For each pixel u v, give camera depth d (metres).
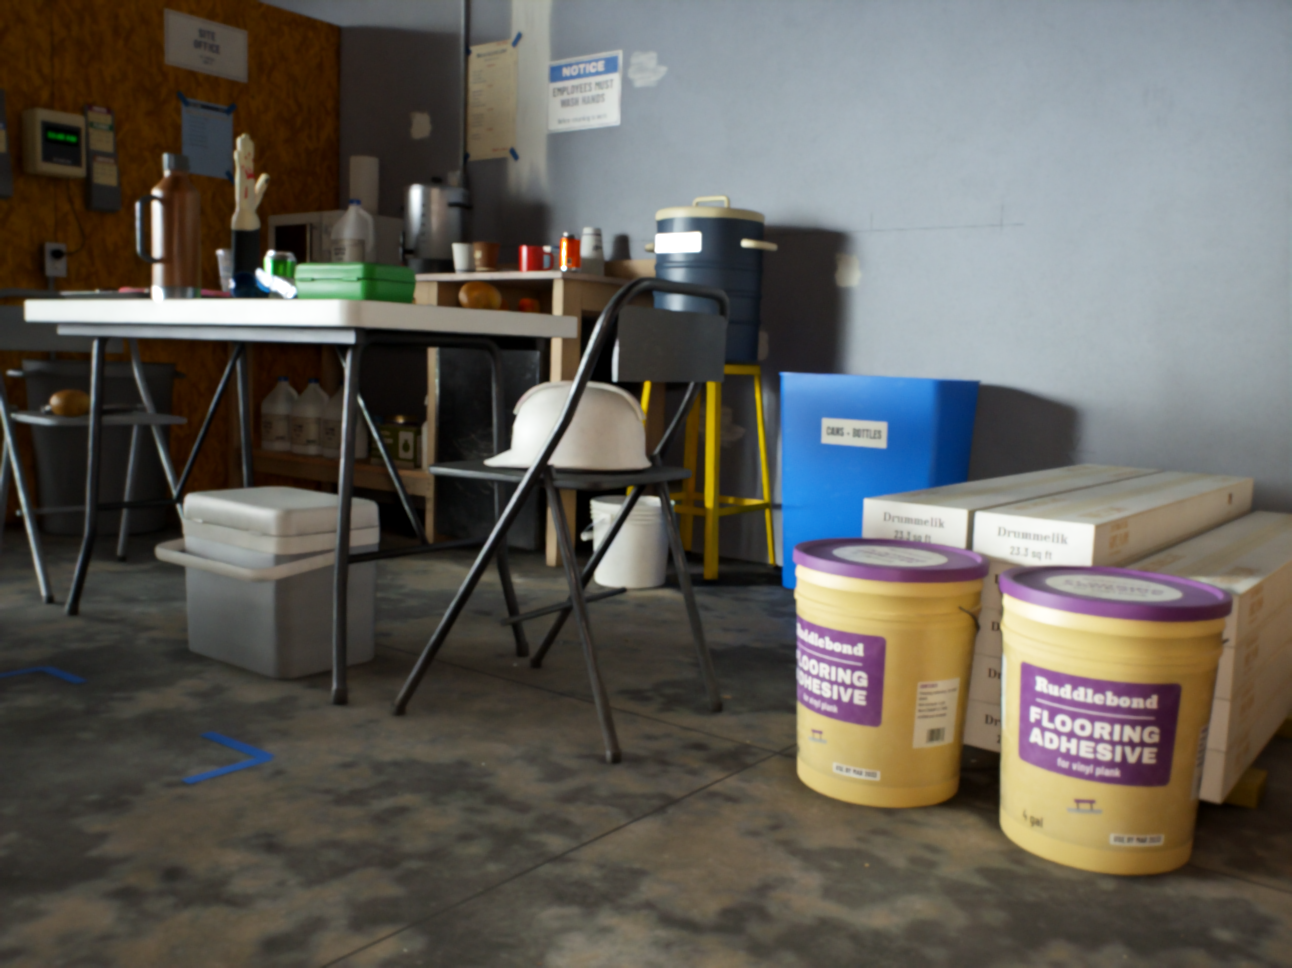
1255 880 1.530
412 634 2.696
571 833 1.604
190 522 2.431
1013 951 1.320
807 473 3.327
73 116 4.006
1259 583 1.782
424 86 4.671
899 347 3.482
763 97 3.714
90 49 4.142
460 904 1.386
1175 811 1.532
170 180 2.368
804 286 3.667
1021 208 3.232
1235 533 2.327
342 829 1.590
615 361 1.833
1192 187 2.961
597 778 1.816
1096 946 1.339
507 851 1.538
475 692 2.253
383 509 4.786
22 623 2.670
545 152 4.297
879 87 3.468
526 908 1.382
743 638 2.771
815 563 1.745
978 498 2.089
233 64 4.583
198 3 4.447
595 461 2.007
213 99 4.533
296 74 4.815
